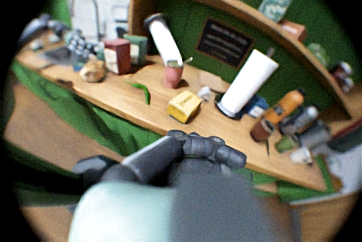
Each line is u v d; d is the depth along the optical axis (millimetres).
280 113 451
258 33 430
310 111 380
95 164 664
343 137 559
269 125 391
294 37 280
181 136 79
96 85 338
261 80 320
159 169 52
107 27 576
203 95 435
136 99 356
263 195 840
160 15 408
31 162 217
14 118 623
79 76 338
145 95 357
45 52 364
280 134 533
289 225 925
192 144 78
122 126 439
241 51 527
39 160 263
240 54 541
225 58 587
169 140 69
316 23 263
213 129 379
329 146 702
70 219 493
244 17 339
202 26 491
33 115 787
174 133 80
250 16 286
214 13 424
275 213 1020
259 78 316
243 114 478
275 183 767
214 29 482
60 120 932
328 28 244
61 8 425
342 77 273
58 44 461
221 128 396
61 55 479
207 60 636
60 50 455
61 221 448
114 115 390
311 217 738
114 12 490
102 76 360
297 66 460
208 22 462
